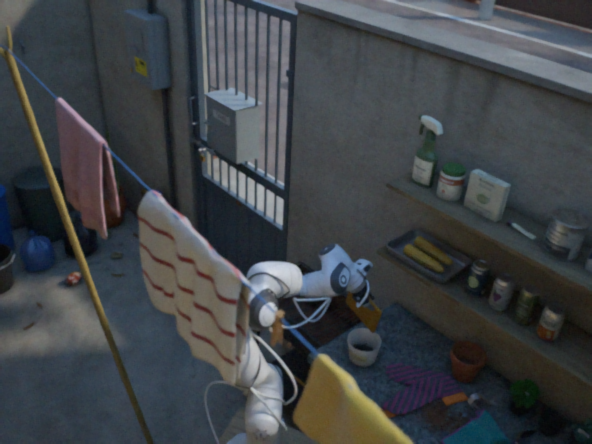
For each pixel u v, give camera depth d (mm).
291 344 2563
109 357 3326
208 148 3445
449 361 2251
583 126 1670
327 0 2442
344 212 2617
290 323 2575
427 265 2095
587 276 1632
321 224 2778
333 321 2772
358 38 2224
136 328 3537
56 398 3057
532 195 1869
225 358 1097
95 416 2976
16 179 4043
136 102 3925
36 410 2982
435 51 1953
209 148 3436
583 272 1648
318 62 2436
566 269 1656
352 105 2362
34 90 4020
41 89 4049
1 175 4125
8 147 4072
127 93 3989
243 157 3066
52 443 2821
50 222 4157
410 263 2109
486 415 2014
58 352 3336
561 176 1772
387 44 2125
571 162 1733
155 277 1215
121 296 3781
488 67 1821
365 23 2148
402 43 2072
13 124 4025
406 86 2119
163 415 3006
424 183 2025
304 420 945
